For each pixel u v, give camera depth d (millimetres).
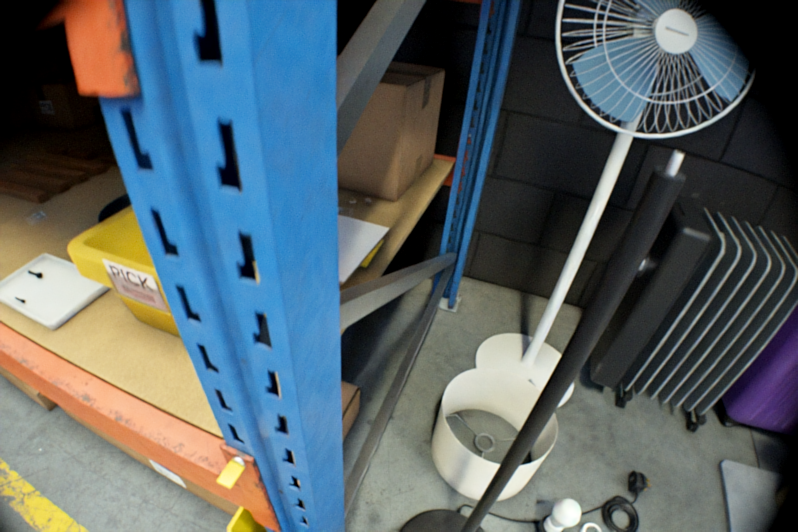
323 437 335
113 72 141
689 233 803
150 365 526
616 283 291
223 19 119
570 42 1033
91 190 928
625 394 1137
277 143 154
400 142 847
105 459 960
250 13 116
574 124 1167
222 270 213
